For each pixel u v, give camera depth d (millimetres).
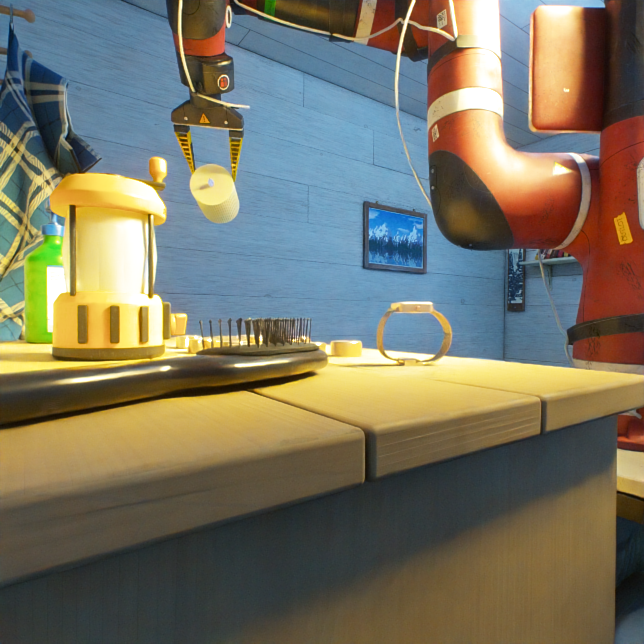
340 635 173
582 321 571
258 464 134
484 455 225
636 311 516
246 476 132
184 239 1924
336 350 451
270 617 154
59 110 902
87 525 107
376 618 184
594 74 577
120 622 126
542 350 3096
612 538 315
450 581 211
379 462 163
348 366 368
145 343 410
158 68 1849
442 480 207
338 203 2409
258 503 134
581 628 290
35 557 101
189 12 682
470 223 597
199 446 136
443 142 613
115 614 125
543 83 576
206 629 141
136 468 116
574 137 2916
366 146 2517
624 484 407
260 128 2127
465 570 218
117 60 1758
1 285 778
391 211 2617
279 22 822
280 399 218
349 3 782
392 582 189
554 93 576
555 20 575
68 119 912
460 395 229
